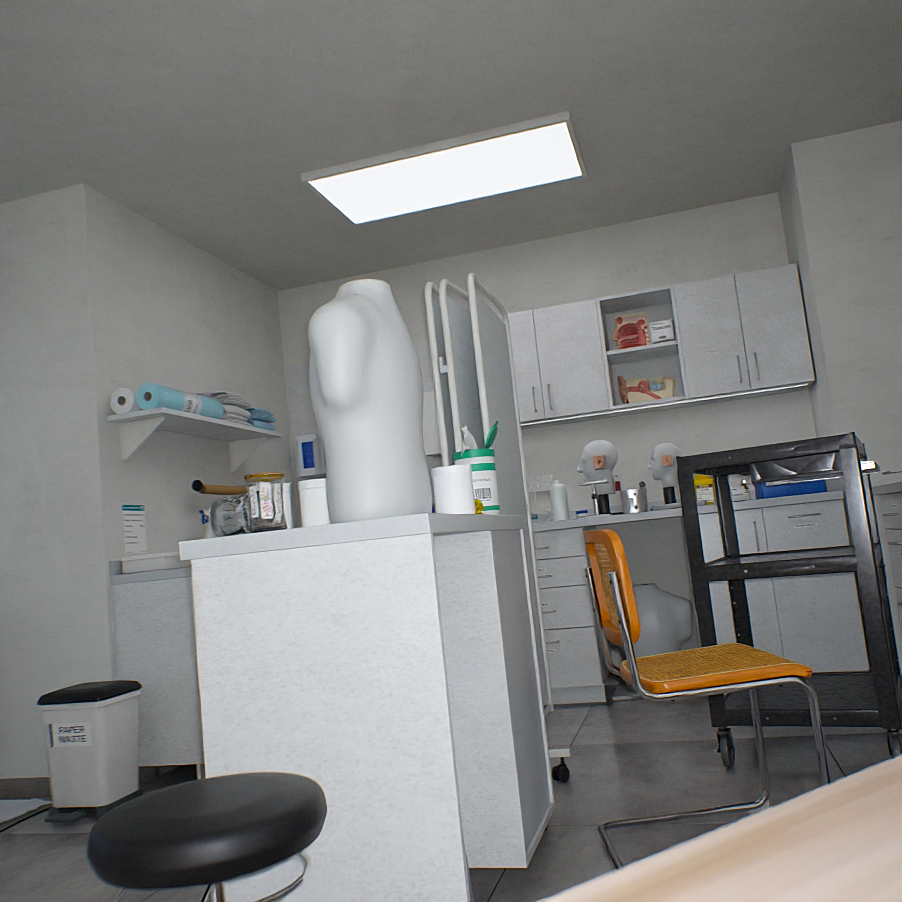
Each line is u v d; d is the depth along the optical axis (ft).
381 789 4.985
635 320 14.948
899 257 12.512
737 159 13.432
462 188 13.170
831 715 8.738
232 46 9.159
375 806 4.986
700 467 9.492
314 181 12.385
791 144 13.060
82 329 11.719
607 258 15.710
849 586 12.436
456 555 6.600
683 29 9.727
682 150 12.896
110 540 11.471
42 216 12.064
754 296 13.937
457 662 6.528
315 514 6.179
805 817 3.108
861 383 12.511
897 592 11.976
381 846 4.957
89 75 9.410
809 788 8.370
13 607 11.650
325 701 5.125
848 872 2.606
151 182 12.114
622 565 6.730
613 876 2.761
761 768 7.894
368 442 5.556
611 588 6.767
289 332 17.366
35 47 8.825
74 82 9.511
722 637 12.852
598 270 15.737
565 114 11.320
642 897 2.582
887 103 12.070
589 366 14.581
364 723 5.046
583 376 14.595
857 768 8.841
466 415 8.751
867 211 12.684
